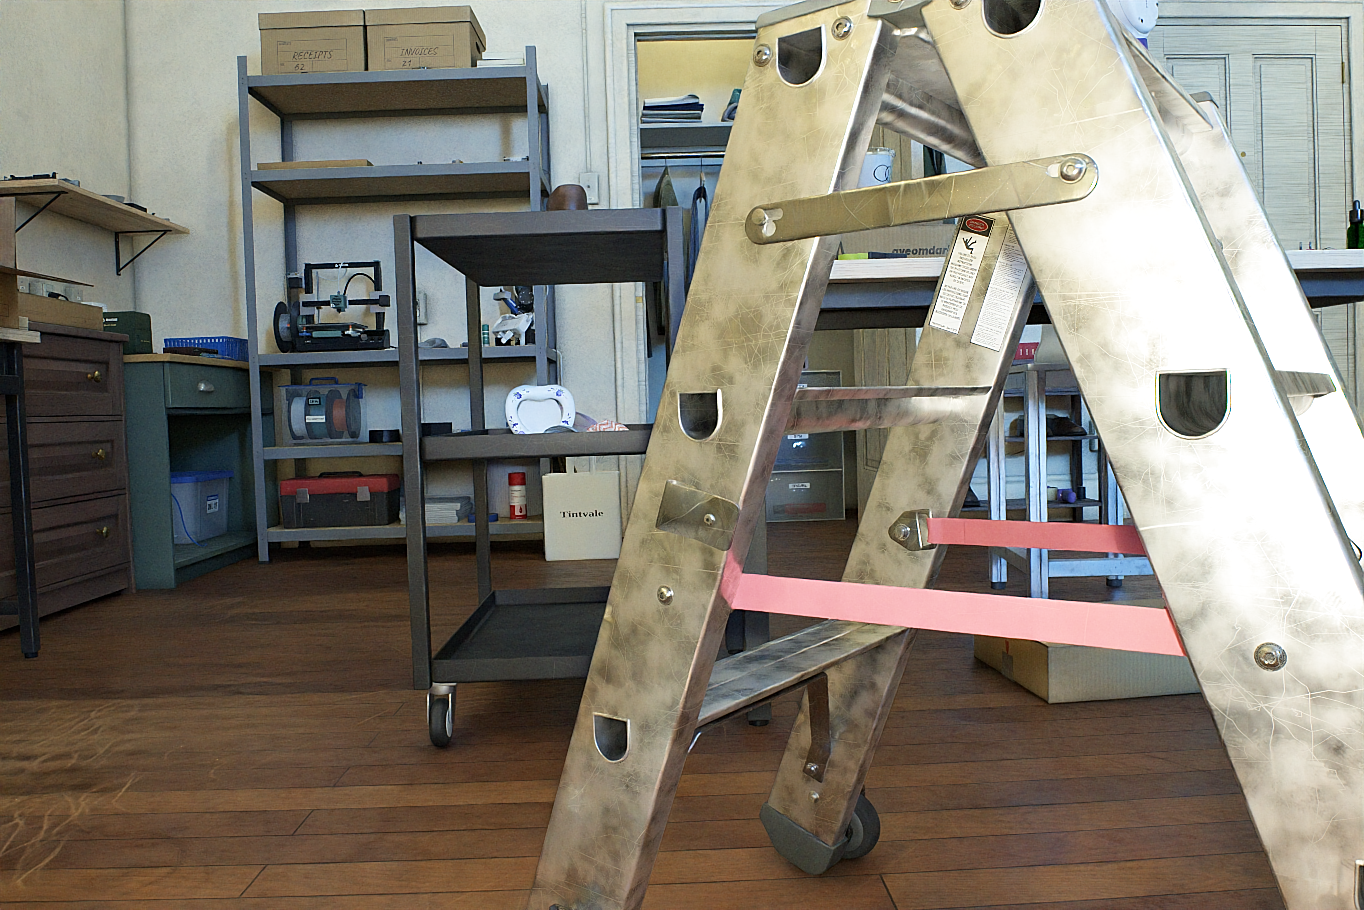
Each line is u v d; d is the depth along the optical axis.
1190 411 0.590
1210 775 1.382
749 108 0.674
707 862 1.179
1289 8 4.220
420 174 3.704
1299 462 0.496
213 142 4.145
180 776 1.510
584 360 4.221
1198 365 0.521
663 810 0.774
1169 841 1.183
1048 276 0.564
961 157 0.854
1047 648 1.733
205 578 3.437
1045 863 1.142
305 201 4.138
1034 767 1.444
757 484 0.703
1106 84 0.540
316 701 1.901
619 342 4.200
